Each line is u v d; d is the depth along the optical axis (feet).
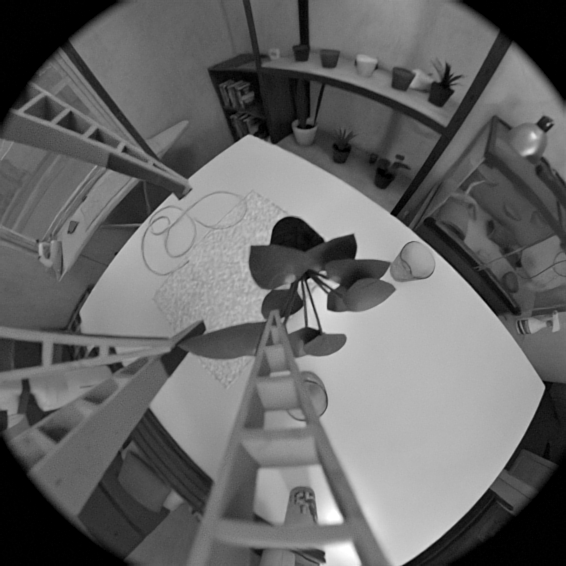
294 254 0.313
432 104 1.205
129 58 1.295
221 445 1.107
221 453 1.085
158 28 1.148
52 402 0.547
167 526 1.786
